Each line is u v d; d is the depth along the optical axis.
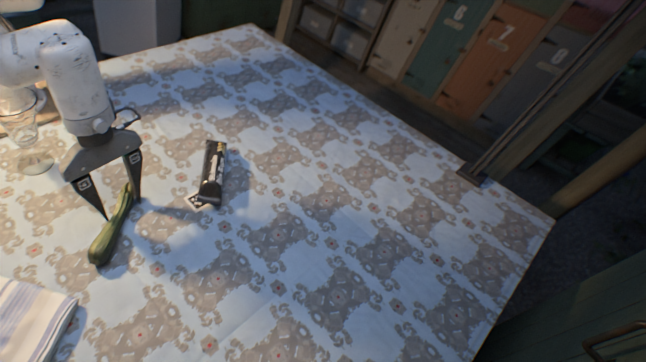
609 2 1.732
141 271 0.607
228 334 0.554
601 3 1.754
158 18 2.334
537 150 2.228
